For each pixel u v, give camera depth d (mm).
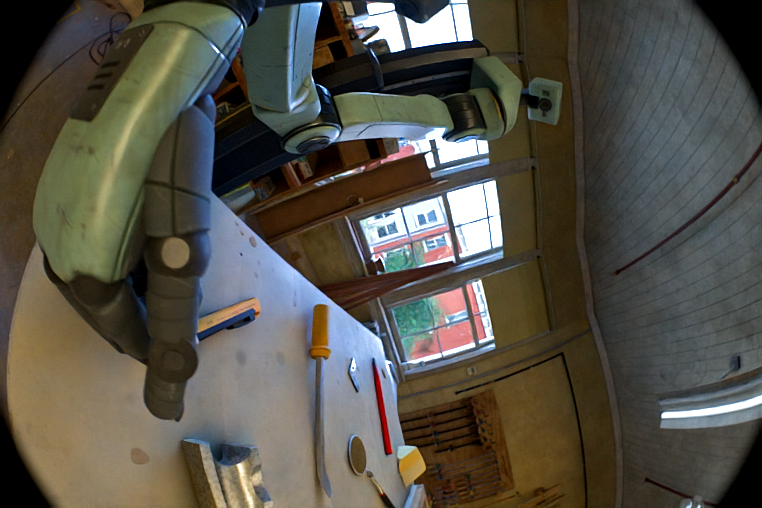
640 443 1289
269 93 202
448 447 2273
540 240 2305
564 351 2373
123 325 56
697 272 808
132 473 58
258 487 123
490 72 459
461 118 501
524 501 1780
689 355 865
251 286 277
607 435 1801
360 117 362
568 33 1097
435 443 2268
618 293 1874
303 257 2322
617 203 1622
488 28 1168
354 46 747
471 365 2582
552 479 1806
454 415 2401
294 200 1810
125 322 57
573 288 2436
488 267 2490
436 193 2115
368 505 326
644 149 1075
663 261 1186
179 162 57
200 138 63
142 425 86
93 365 68
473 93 507
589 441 1859
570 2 813
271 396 242
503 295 2478
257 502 113
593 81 1251
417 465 622
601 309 2214
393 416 757
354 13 739
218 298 214
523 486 1876
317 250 2316
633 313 1656
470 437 2259
